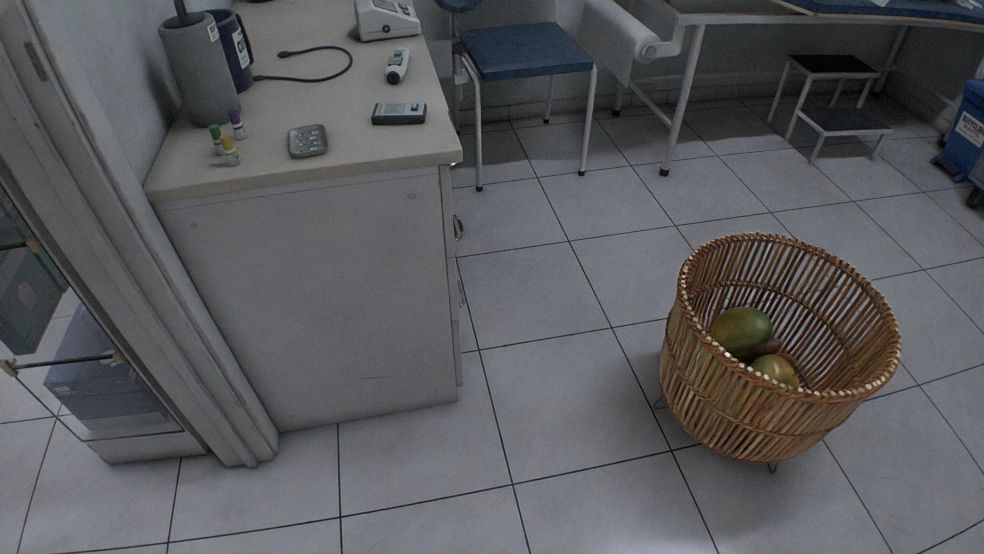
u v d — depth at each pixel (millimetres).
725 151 2245
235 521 1166
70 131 625
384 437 1318
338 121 921
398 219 927
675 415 1223
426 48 1152
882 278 1682
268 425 1243
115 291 820
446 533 1148
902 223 1890
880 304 1039
